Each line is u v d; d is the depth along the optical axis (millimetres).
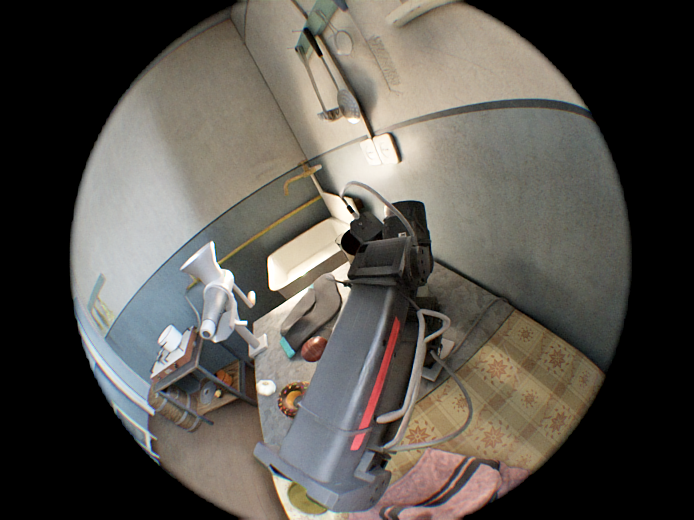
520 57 86
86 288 656
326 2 179
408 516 92
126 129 569
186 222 1071
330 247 1330
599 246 126
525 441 136
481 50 126
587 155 94
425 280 284
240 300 1411
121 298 937
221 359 1503
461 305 416
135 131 635
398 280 192
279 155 1178
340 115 497
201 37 494
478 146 256
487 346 312
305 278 889
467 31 111
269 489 624
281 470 89
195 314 1289
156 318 1141
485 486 94
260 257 1370
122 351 998
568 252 189
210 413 1270
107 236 758
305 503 166
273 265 1113
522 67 98
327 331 524
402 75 274
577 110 66
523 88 123
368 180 698
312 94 607
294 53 475
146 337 1125
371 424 132
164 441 920
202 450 902
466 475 137
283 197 1292
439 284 497
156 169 848
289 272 1297
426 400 290
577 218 154
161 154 829
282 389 387
